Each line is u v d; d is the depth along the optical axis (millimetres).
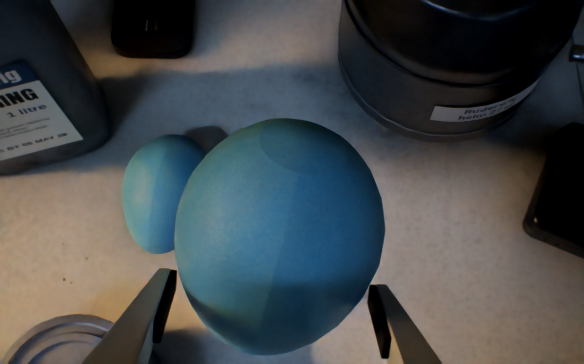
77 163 522
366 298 489
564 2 386
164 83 541
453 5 372
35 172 520
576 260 497
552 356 477
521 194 512
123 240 503
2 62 388
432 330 482
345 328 483
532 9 373
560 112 532
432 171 518
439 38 382
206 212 189
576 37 552
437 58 389
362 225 190
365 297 490
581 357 476
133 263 498
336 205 185
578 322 483
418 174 517
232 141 196
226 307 193
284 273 183
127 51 537
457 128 460
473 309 487
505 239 502
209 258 189
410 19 383
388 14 390
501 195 512
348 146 199
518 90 429
